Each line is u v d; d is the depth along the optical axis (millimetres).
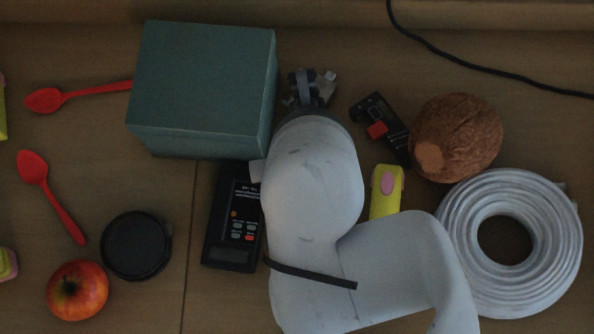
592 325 948
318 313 588
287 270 584
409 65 1068
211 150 1000
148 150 1032
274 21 1085
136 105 947
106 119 1075
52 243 1027
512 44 1067
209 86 948
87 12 1090
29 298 1006
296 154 570
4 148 1072
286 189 570
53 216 1038
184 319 984
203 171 1042
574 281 966
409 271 580
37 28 1126
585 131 1023
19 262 1022
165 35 973
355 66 1073
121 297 998
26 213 1042
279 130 688
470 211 943
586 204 993
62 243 1026
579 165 1009
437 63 1066
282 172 569
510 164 1016
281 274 590
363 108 1029
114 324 989
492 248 985
